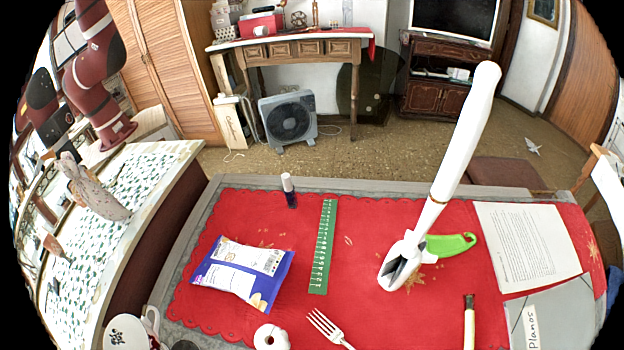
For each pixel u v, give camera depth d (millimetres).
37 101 129
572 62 1204
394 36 1668
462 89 1494
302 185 482
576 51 1059
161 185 377
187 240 385
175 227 416
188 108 1397
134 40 963
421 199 432
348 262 347
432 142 1569
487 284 288
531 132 1704
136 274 294
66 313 152
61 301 164
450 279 307
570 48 1126
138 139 609
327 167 1409
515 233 345
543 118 1944
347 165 1414
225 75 1281
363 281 321
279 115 1434
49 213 760
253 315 286
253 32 1068
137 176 403
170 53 1071
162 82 1225
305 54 1145
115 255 259
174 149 469
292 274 335
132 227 302
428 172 1331
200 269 331
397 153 1483
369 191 464
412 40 1292
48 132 182
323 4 1160
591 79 1014
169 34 970
